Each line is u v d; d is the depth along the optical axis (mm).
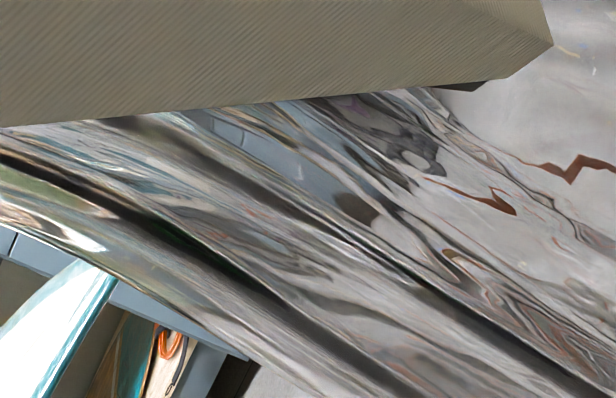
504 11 69
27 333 2247
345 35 62
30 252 3759
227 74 60
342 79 66
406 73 69
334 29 60
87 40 52
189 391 4156
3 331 2334
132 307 3848
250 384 4218
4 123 55
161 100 59
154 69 56
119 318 4738
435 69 70
